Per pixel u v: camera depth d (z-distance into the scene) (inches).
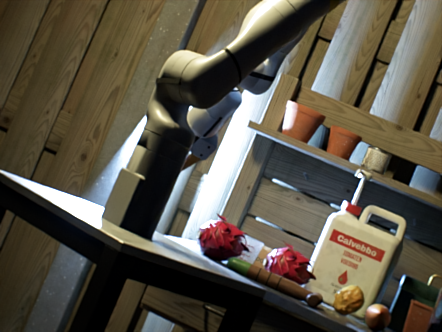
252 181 119.04
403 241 115.58
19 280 127.96
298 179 119.43
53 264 126.24
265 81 89.19
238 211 118.80
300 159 119.78
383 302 114.90
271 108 120.02
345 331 91.88
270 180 120.16
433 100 121.73
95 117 129.40
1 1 136.56
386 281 106.15
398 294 108.57
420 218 115.60
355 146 115.60
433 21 122.05
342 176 118.36
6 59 133.53
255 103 125.15
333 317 94.57
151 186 74.93
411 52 122.00
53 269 126.13
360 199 116.12
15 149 131.09
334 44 124.23
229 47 76.59
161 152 75.07
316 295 94.87
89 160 128.61
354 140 115.06
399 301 108.40
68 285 125.36
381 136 118.16
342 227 106.32
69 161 129.17
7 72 133.18
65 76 131.26
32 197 73.18
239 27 127.24
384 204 116.76
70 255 125.96
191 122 92.16
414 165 120.92
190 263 70.83
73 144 129.44
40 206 72.64
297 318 93.17
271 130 115.54
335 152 115.07
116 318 98.00
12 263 128.55
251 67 77.97
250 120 116.31
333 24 125.36
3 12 134.80
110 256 66.25
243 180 119.30
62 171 129.15
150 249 68.59
